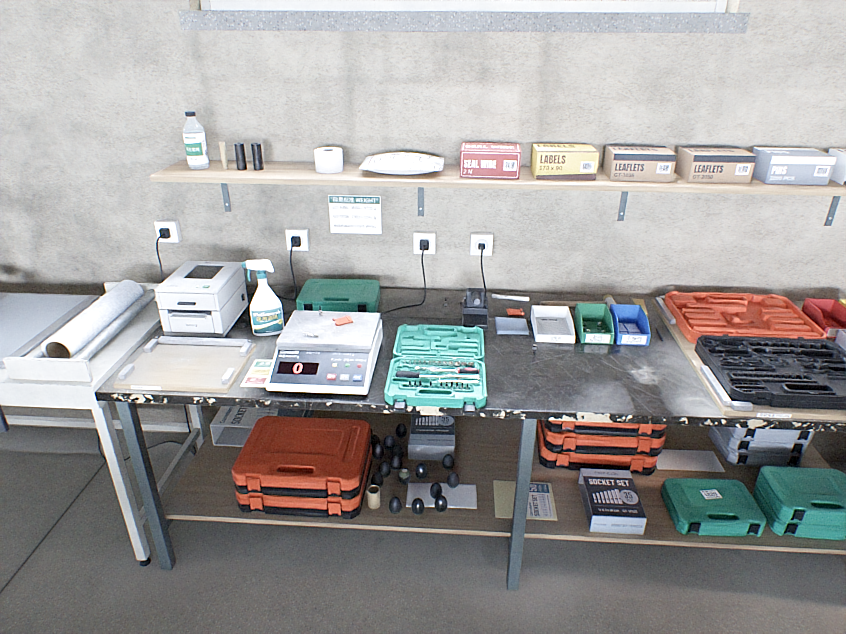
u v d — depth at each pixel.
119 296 2.127
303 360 1.786
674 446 2.438
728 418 1.648
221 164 2.174
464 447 2.427
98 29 2.063
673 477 2.275
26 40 2.094
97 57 2.105
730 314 2.149
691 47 1.971
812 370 1.776
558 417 1.681
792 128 2.063
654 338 2.053
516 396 1.739
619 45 1.982
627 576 2.135
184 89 2.135
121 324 2.063
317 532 2.310
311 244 2.373
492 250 2.335
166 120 2.189
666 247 2.284
